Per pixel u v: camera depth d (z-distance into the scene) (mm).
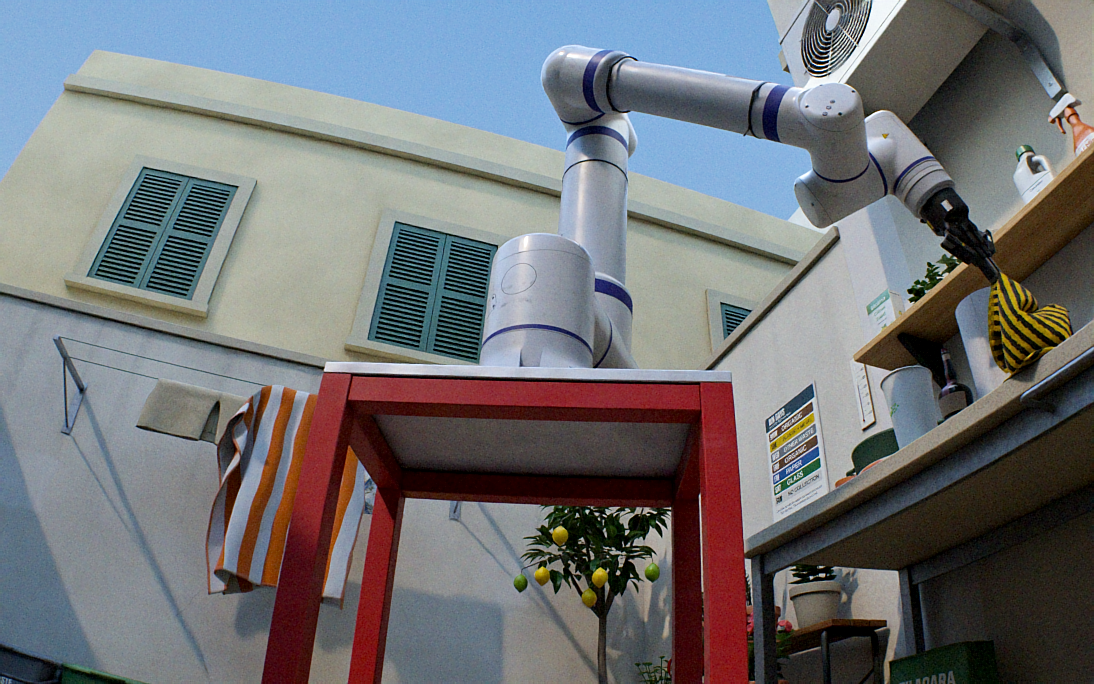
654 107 1250
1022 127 1544
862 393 2028
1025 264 1438
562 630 2981
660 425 892
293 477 2499
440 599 2896
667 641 2843
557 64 1353
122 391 2889
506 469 1037
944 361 1121
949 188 1055
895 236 2021
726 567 678
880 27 1668
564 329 956
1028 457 1043
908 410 1175
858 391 2049
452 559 3005
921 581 1542
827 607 1773
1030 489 1166
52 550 2437
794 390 2412
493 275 1050
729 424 766
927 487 1065
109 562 2505
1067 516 1179
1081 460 1053
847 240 2271
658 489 1024
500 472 1048
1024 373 870
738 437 2717
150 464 2775
